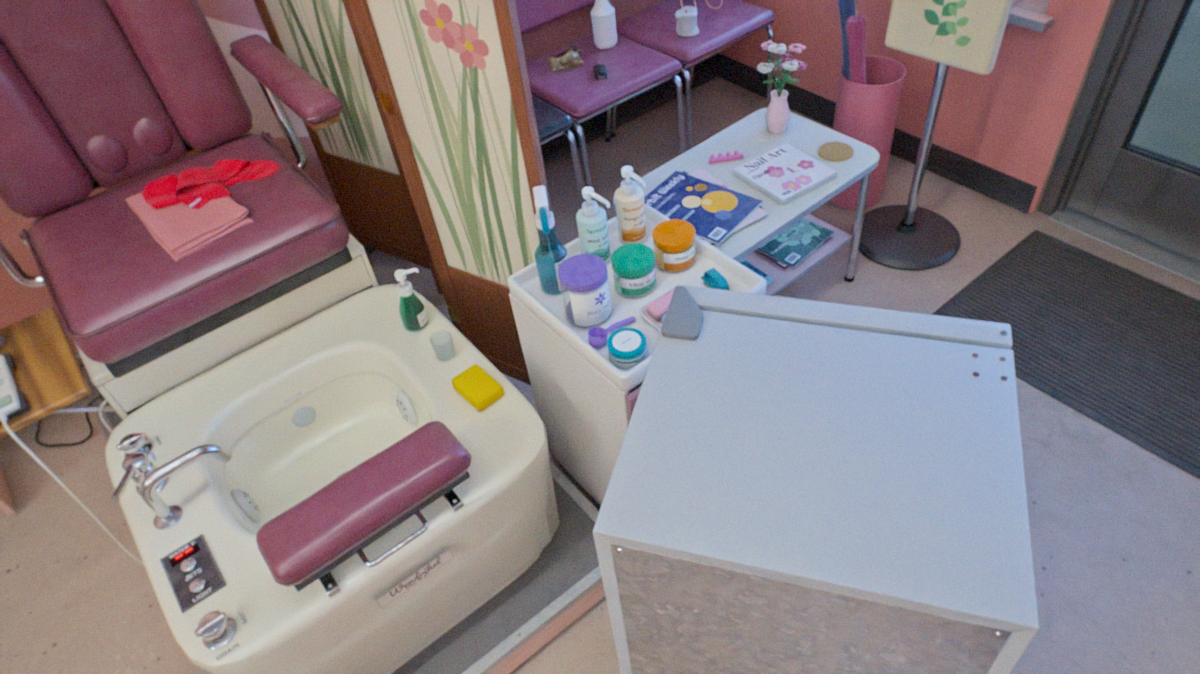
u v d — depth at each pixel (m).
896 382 1.054
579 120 2.456
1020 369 2.128
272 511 1.654
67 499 2.132
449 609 1.546
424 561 1.400
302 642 1.304
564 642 1.720
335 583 1.301
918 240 2.503
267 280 1.615
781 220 1.971
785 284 2.209
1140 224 2.424
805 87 3.092
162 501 1.413
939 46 2.052
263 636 1.264
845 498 0.937
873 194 2.657
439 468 1.341
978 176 2.673
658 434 1.030
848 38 2.317
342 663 1.412
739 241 1.928
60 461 2.230
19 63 1.591
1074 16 2.189
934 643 0.892
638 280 1.529
